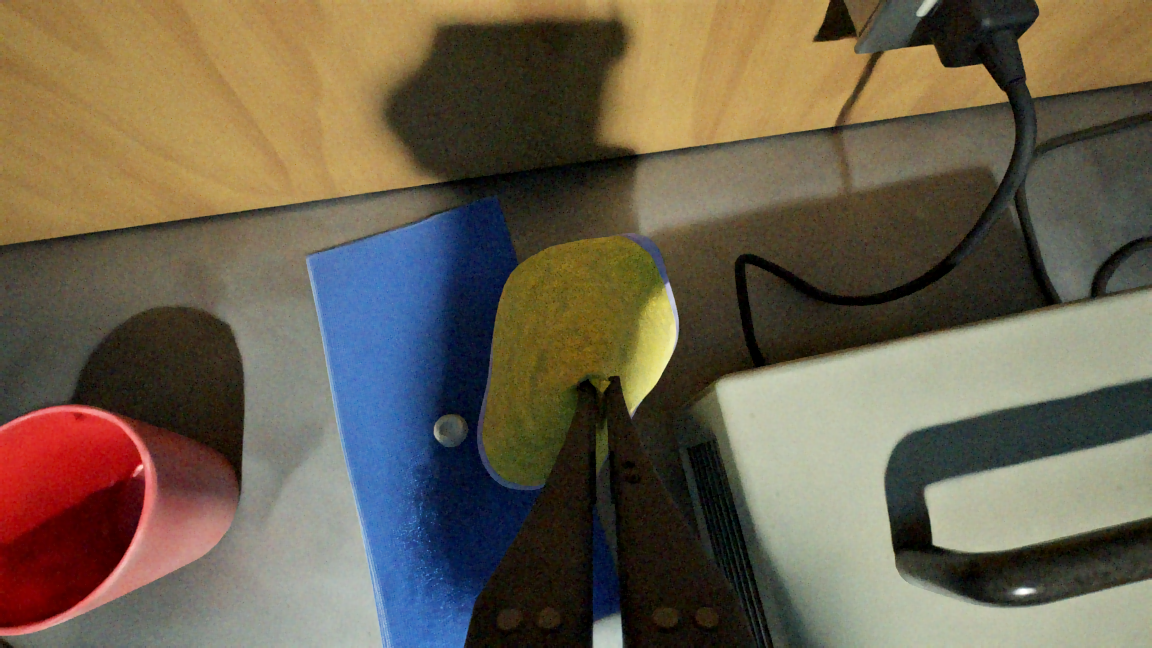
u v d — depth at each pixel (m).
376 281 0.397
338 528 0.351
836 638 0.197
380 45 0.285
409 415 0.368
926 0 0.248
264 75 0.292
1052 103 0.436
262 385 0.378
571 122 0.371
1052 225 0.405
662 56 0.324
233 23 0.259
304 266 0.404
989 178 0.417
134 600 0.340
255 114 0.318
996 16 0.223
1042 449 0.215
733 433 0.220
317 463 0.363
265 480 0.360
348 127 0.341
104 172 0.346
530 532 0.110
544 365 0.205
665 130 0.396
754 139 0.430
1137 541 0.161
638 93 0.353
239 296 0.397
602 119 0.373
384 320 0.388
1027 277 0.394
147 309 0.396
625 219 0.411
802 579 0.203
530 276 0.237
